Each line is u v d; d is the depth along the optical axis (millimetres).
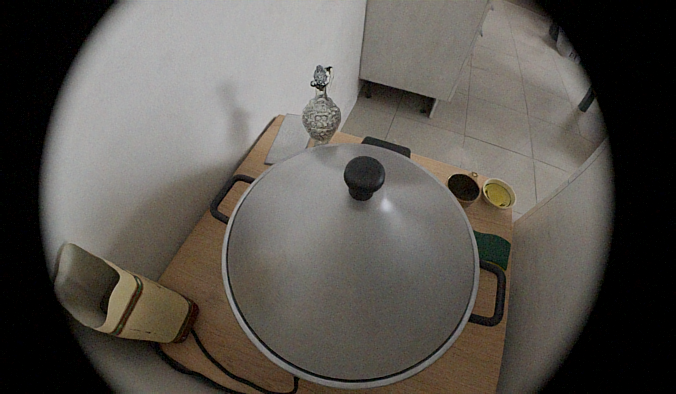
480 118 1598
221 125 540
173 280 482
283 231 341
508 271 490
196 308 437
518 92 1780
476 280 387
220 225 547
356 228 293
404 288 309
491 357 407
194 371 395
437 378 394
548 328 359
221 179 606
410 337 317
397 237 304
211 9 398
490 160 1405
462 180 552
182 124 438
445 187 482
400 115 1598
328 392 387
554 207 458
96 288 347
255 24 520
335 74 1133
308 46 791
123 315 272
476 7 1003
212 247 520
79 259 307
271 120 737
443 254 347
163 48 346
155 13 309
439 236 352
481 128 1547
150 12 301
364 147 516
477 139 1495
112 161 333
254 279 353
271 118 733
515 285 506
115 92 302
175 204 486
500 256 481
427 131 1522
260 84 623
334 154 443
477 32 1088
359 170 268
